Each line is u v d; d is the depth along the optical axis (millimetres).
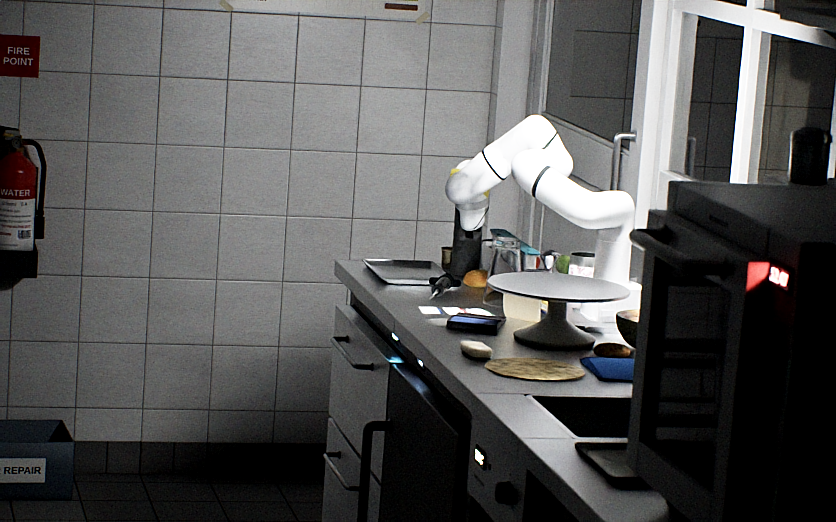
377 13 7093
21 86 6908
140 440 7178
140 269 7082
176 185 7059
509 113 7156
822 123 7464
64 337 7070
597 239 5359
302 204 7152
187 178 7062
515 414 4377
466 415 4729
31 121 6932
